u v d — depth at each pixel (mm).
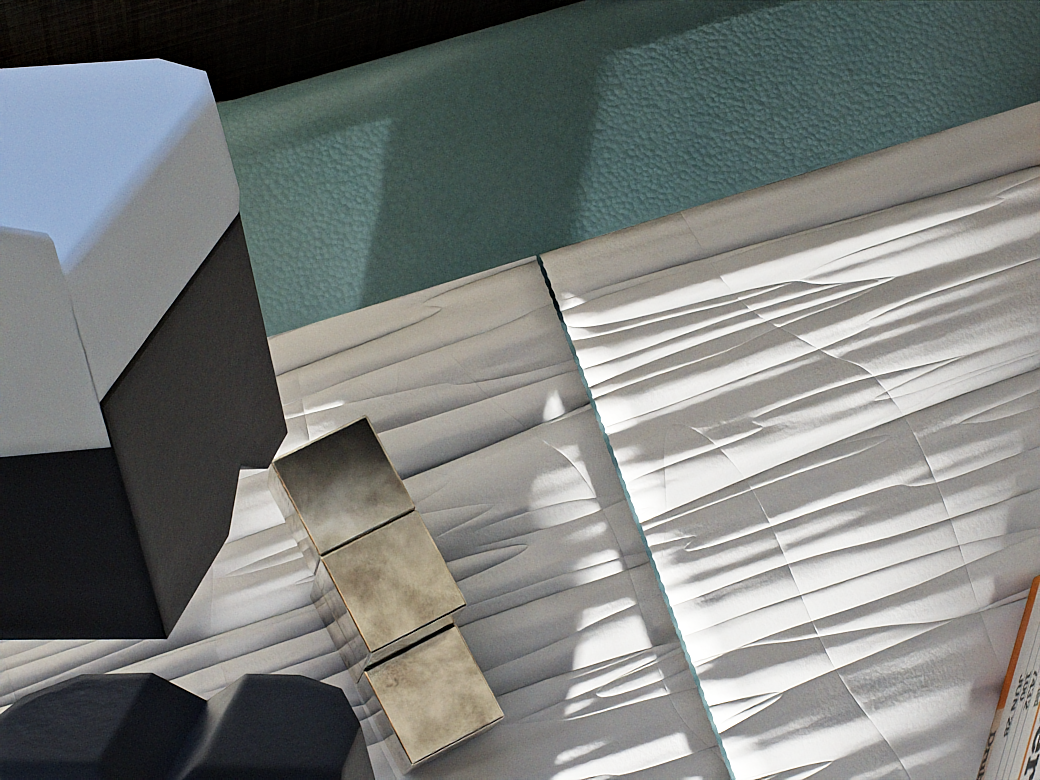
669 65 627
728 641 584
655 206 615
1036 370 614
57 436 69
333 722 97
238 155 605
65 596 78
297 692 100
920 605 593
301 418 585
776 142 625
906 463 603
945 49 639
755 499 595
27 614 79
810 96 630
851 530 596
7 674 559
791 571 591
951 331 614
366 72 623
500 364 595
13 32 673
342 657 567
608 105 622
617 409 596
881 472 601
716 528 592
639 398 598
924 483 602
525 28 632
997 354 614
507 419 592
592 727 574
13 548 77
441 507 584
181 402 79
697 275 609
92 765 97
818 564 593
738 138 624
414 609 524
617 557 586
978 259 620
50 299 69
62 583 78
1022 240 623
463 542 582
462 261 604
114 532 76
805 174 620
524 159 614
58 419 69
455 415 590
